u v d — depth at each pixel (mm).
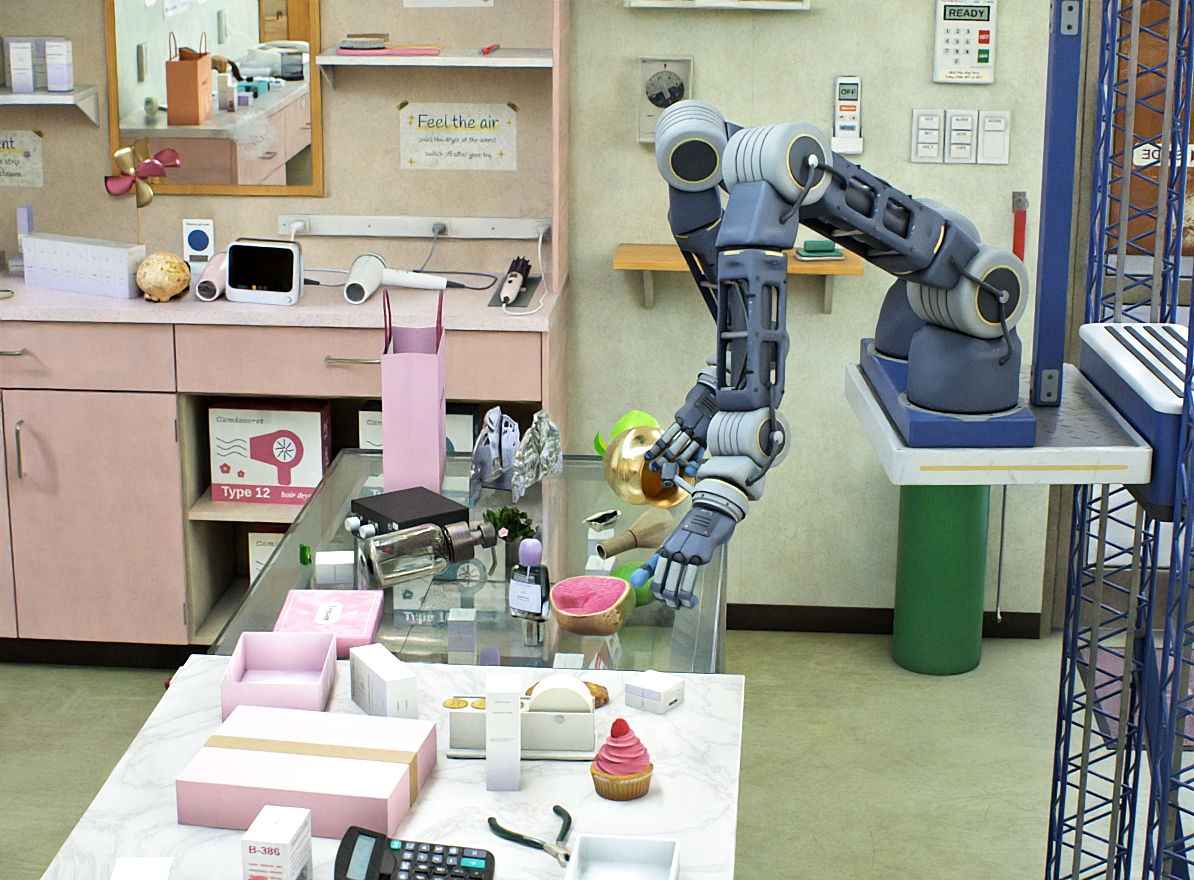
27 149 5279
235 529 5505
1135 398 2998
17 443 4982
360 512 3199
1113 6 3185
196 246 5248
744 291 2650
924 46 5054
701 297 5256
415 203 5235
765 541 5405
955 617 5148
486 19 5105
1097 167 3301
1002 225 5149
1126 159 3244
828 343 5260
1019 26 5023
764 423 2629
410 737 2424
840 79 5067
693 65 5111
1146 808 4510
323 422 5064
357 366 4904
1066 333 5234
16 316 4924
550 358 4900
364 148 5210
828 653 5319
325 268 5296
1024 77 5053
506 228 5214
